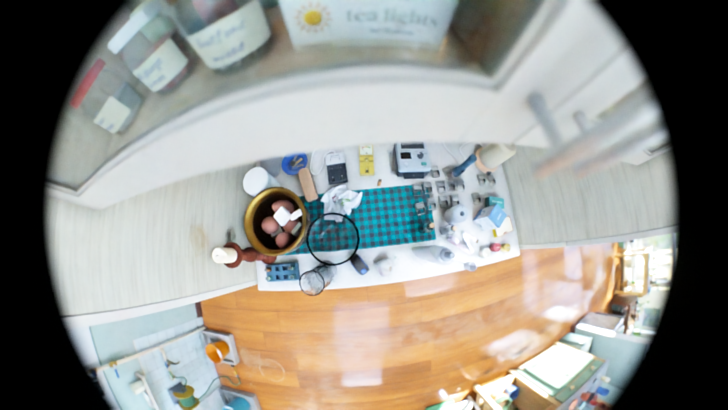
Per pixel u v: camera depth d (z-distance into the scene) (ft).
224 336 4.174
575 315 4.255
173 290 0.872
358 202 2.212
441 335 4.466
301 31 0.347
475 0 0.287
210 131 0.262
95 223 0.359
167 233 0.914
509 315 4.491
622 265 4.382
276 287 2.089
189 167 0.355
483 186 2.322
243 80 0.401
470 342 4.383
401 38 0.384
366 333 4.517
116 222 0.505
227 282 1.530
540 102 0.213
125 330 1.654
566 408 1.335
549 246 1.607
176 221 1.013
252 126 0.284
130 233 0.602
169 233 0.933
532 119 0.294
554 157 0.209
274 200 2.078
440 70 0.222
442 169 2.335
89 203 0.290
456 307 4.616
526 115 0.284
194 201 1.227
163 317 2.958
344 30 0.360
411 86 0.242
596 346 2.541
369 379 4.223
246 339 4.408
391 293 4.726
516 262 4.812
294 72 0.241
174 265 0.935
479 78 0.226
